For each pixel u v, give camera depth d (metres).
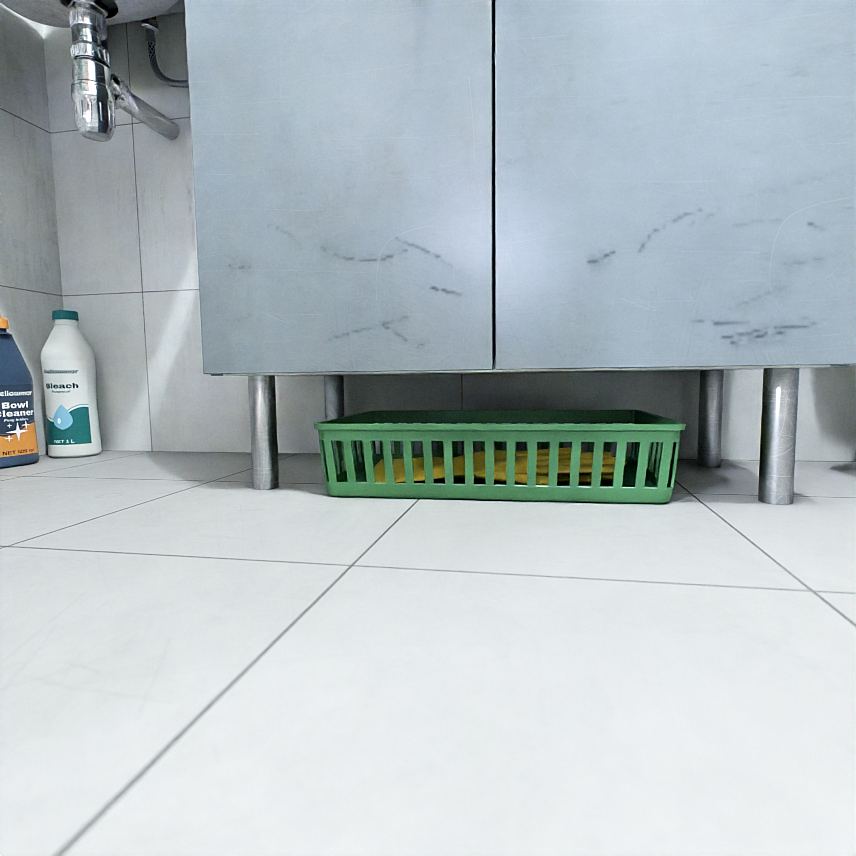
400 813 0.177
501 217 0.571
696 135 0.529
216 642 0.295
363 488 0.639
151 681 0.257
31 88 1.029
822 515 0.540
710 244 0.536
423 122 0.577
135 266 1.061
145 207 1.045
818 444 0.864
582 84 0.544
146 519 0.558
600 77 0.540
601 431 0.586
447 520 0.539
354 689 0.248
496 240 0.574
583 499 0.602
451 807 0.180
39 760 0.204
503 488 0.613
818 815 0.175
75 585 0.380
